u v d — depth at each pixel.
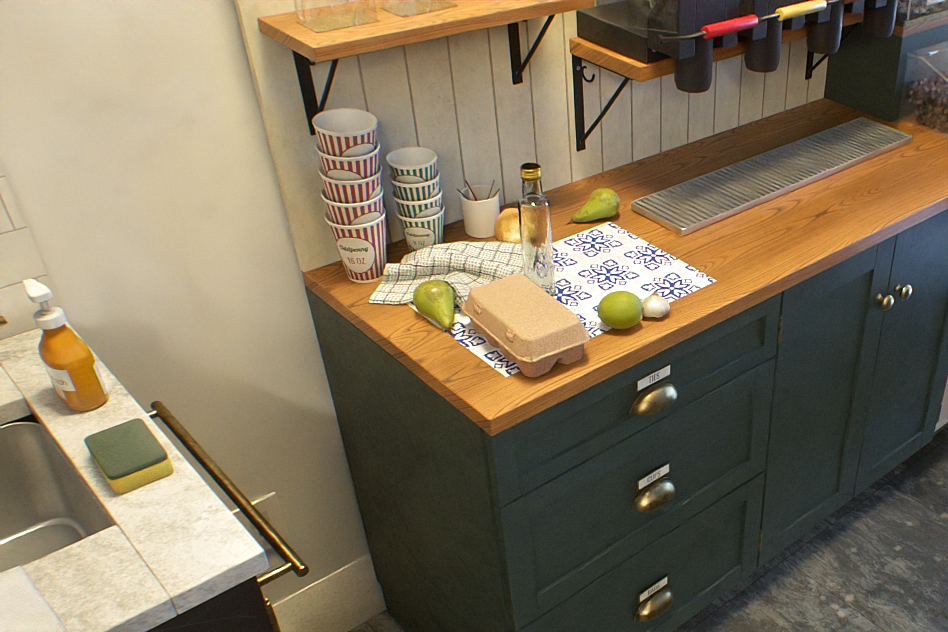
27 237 1.348
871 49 2.299
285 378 1.749
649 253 1.765
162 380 1.587
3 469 1.303
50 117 1.311
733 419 1.855
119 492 1.146
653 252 1.769
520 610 1.630
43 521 1.365
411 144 1.685
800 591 2.290
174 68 1.393
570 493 1.584
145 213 1.453
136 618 1.015
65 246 1.395
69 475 1.266
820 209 1.949
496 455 1.418
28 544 1.335
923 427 2.527
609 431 1.585
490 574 1.609
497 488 1.453
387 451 1.722
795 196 1.991
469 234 1.779
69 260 1.407
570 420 1.514
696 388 1.707
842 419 2.185
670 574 1.948
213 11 1.396
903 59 2.268
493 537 1.532
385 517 1.888
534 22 1.752
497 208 1.767
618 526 1.740
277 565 1.925
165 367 1.581
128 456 1.157
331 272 1.654
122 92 1.359
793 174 2.040
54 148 1.331
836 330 1.985
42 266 1.377
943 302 2.288
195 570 1.064
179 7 1.362
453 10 1.490
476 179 1.815
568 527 1.635
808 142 2.188
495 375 1.445
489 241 1.770
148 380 1.571
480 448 1.425
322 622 2.061
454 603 1.804
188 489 1.163
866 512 2.518
